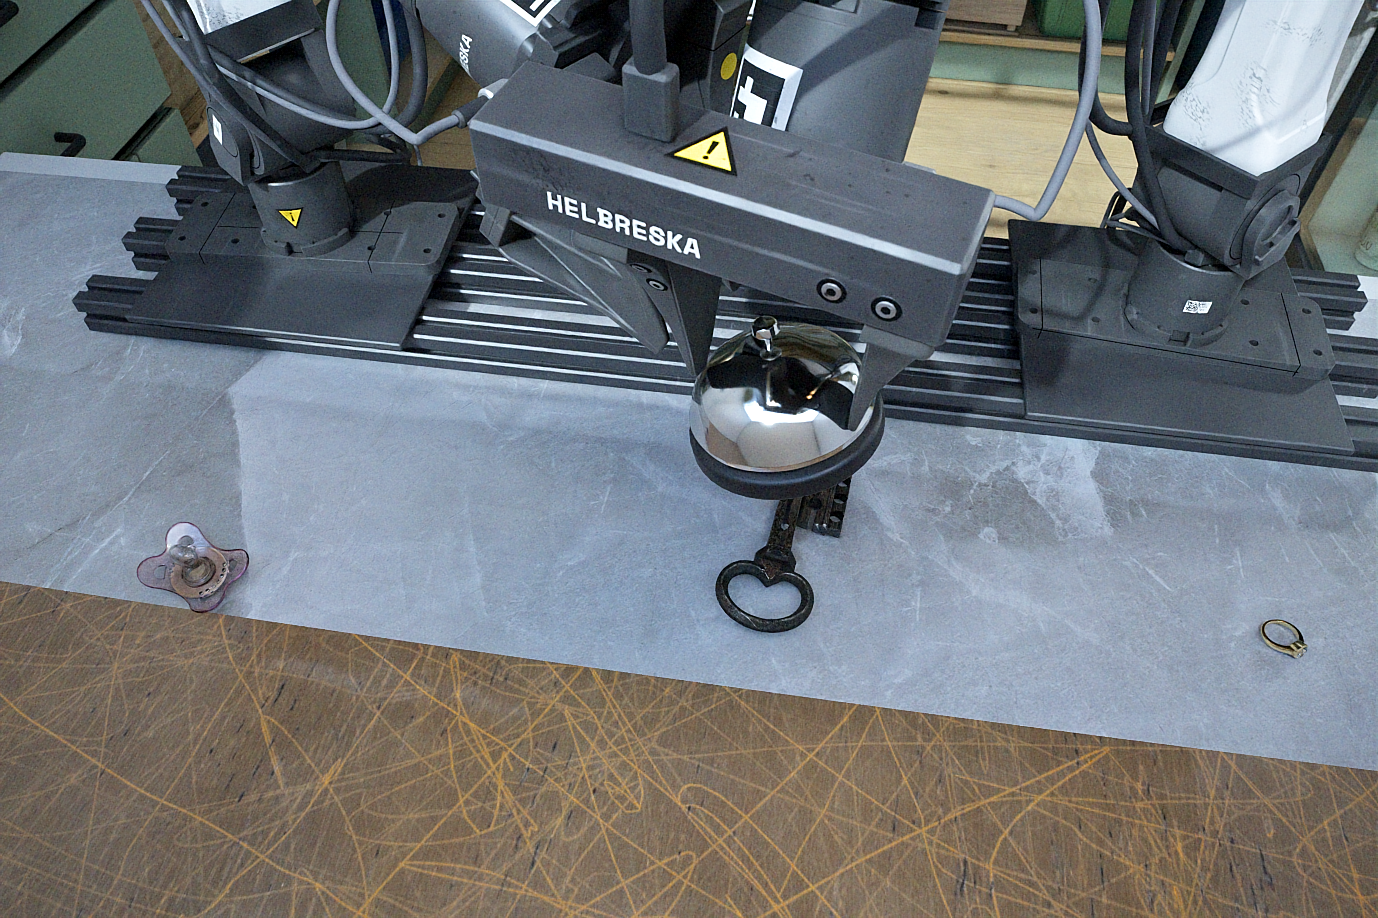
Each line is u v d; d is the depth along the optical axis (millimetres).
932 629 547
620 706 517
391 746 503
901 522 593
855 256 218
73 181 820
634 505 602
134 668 530
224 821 478
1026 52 2276
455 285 713
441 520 595
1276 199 525
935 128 2219
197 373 674
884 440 635
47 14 1027
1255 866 463
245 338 681
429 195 743
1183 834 473
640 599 559
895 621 550
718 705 517
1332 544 582
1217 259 578
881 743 504
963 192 223
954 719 512
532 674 529
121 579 567
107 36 1120
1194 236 553
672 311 362
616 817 480
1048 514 597
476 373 674
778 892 457
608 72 324
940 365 635
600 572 571
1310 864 463
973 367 634
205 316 658
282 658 535
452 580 568
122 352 688
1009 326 659
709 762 498
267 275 684
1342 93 1593
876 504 602
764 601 559
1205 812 480
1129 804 483
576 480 614
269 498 605
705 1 359
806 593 546
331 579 568
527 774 494
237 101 539
